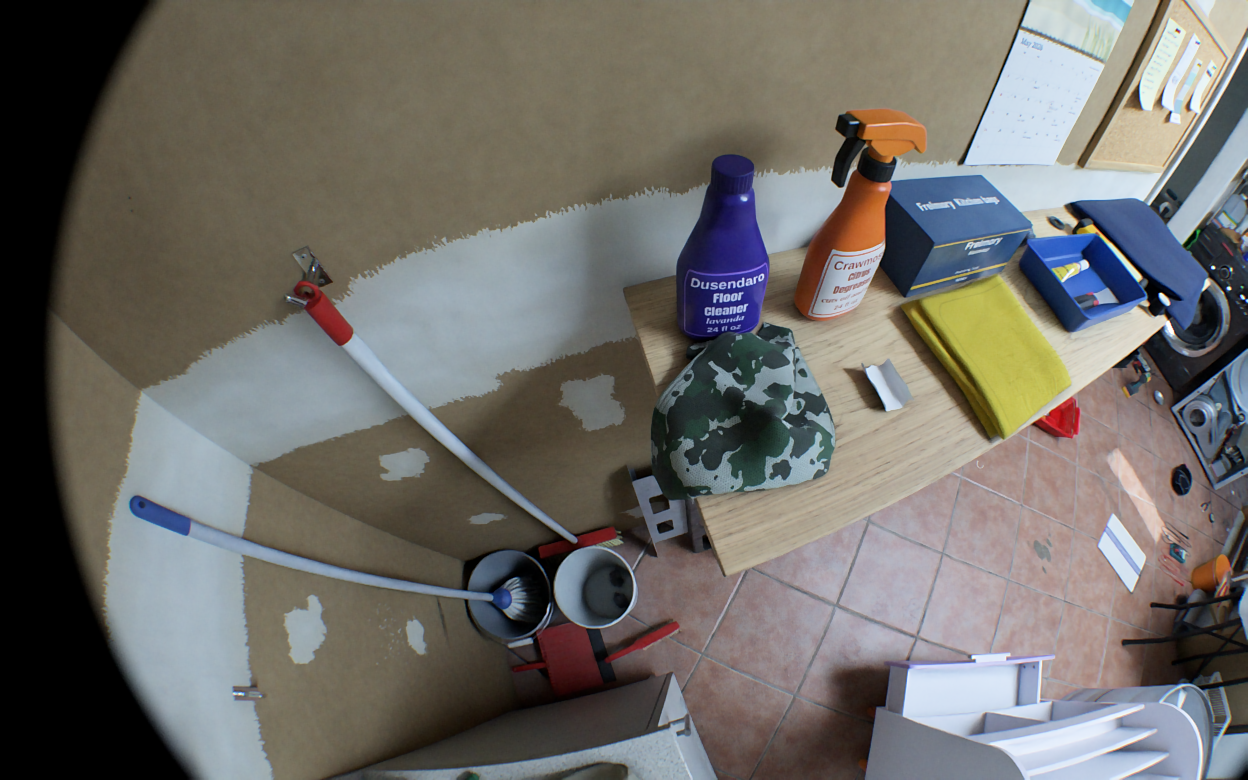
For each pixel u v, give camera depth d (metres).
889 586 1.429
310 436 0.482
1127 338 0.536
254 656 0.309
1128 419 1.874
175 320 0.238
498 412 0.628
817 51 0.340
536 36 0.253
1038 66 0.404
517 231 0.394
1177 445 1.778
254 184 0.217
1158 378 2.068
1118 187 0.770
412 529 0.879
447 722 0.704
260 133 0.193
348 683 0.480
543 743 0.548
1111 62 0.418
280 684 0.329
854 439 0.422
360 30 0.185
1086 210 0.703
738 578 1.440
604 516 1.272
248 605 0.346
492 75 0.264
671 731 0.502
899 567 1.469
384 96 0.234
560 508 1.080
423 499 0.772
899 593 1.413
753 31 0.308
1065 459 1.732
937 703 1.027
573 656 1.238
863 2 0.304
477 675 0.963
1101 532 1.511
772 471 0.381
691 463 0.389
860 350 0.483
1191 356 1.796
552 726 0.692
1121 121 0.536
